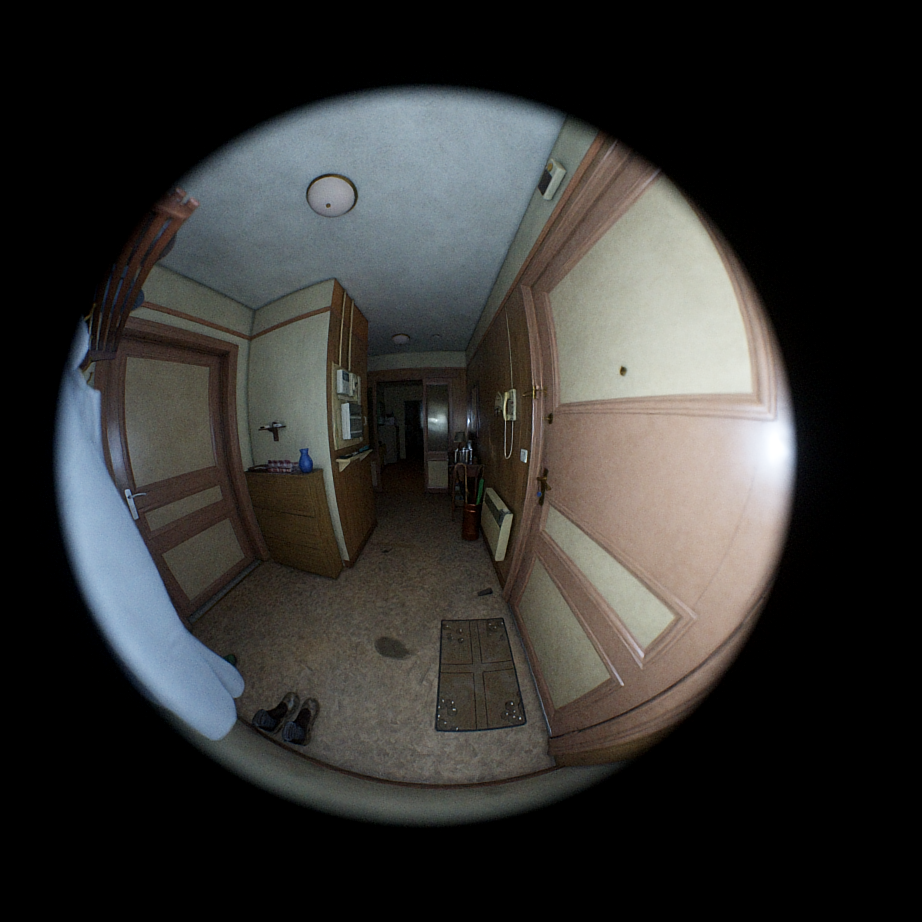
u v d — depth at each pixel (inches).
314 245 25.18
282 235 18.48
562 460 26.61
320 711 12.52
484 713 14.15
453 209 19.50
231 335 36.24
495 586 49.45
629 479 13.13
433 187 14.05
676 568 5.64
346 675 21.98
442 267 40.24
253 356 46.10
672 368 6.87
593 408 18.59
